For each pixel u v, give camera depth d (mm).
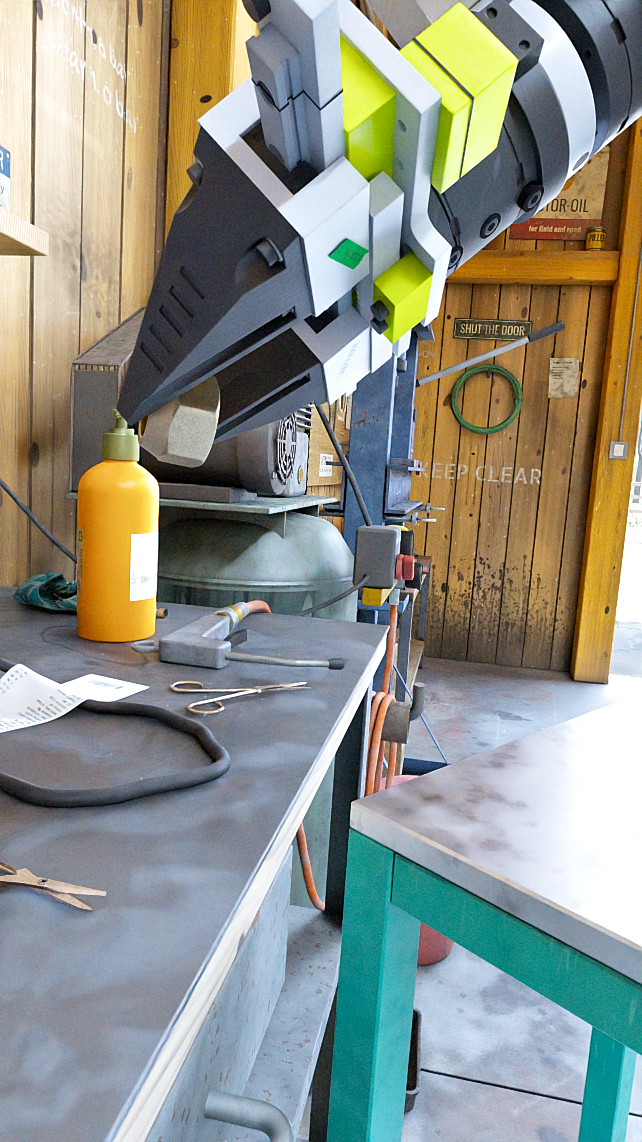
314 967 865
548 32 210
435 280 226
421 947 1639
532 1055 1415
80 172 1256
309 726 553
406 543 1171
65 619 849
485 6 219
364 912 421
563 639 4248
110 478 733
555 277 3900
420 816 412
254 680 660
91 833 378
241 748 503
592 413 4073
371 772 1184
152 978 277
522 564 4244
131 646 700
